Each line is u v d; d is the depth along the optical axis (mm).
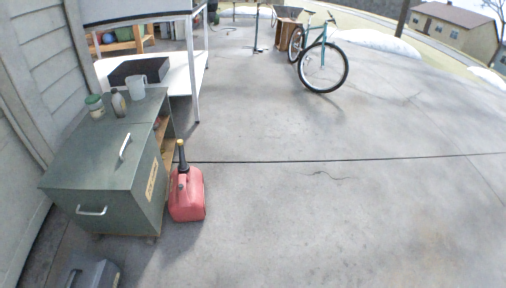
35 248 670
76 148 659
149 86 1420
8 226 543
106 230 747
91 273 529
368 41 4053
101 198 583
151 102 914
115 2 840
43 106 648
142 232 766
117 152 657
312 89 1928
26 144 671
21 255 577
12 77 472
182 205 794
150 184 753
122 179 572
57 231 763
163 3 890
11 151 603
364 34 4244
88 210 631
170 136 1252
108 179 567
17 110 561
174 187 857
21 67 505
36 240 701
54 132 724
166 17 956
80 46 843
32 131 638
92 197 576
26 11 481
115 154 649
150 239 782
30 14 510
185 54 1999
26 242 625
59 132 758
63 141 787
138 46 2636
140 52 2702
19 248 576
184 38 3349
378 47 4064
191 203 806
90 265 549
